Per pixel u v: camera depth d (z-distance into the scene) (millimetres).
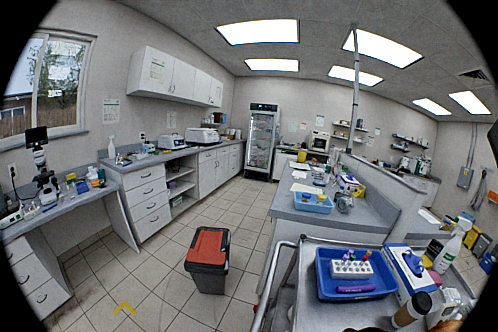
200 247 800
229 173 3045
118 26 617
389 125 2665
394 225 452
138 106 1331
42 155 299
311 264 369
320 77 2764
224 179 2852
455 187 1327
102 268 709
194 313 681
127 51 890
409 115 2344
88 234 837
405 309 111
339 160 1501
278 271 704
